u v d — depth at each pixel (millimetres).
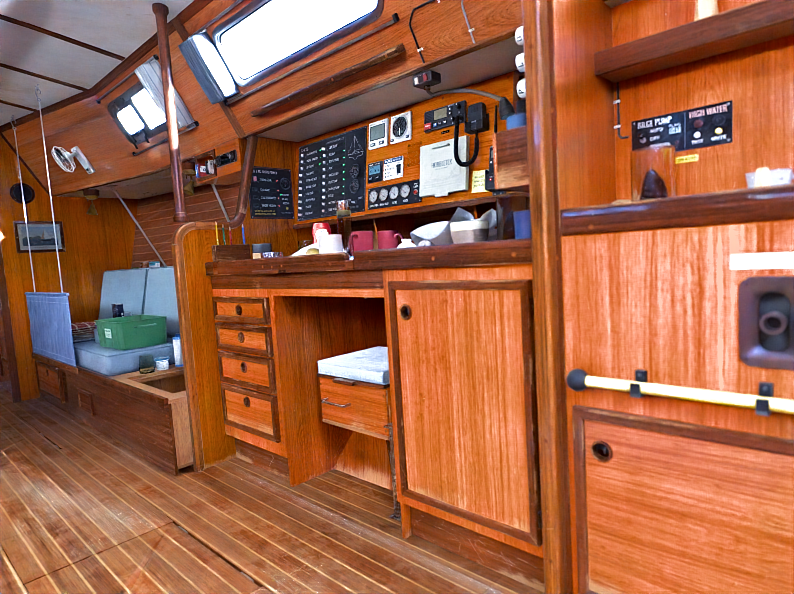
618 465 1018
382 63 1657
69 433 2760
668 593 978
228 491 1930
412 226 2344
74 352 2845
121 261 4004
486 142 1723
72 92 2875
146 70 2280
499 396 1218
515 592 1264
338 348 2085
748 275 847
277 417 1910
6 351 3498
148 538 1628
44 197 3630
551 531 1107
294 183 2468
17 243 3510
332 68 1785
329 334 2049
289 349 1912
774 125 1064
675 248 918
